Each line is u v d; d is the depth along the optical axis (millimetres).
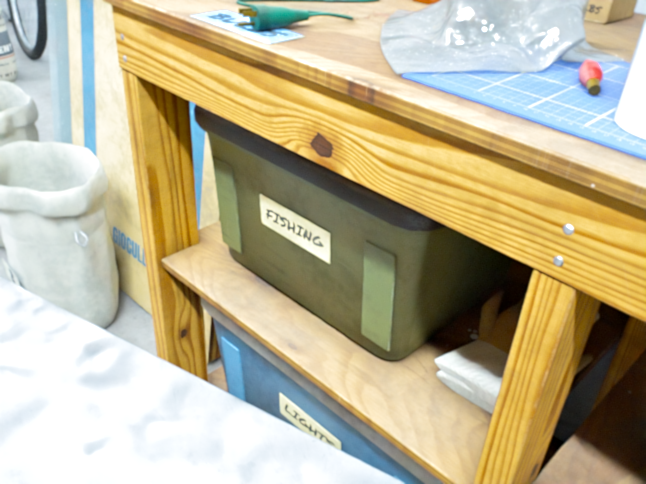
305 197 835
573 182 475
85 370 472
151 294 1117
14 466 400
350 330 898
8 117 1632
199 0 809
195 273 1032
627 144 478
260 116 713
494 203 532
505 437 626
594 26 791
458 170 546
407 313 814
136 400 450
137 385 462
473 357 842
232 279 1023
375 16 782
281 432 433
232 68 718
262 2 816
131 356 487
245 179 922
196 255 1075
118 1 823
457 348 911
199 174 1294
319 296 917
